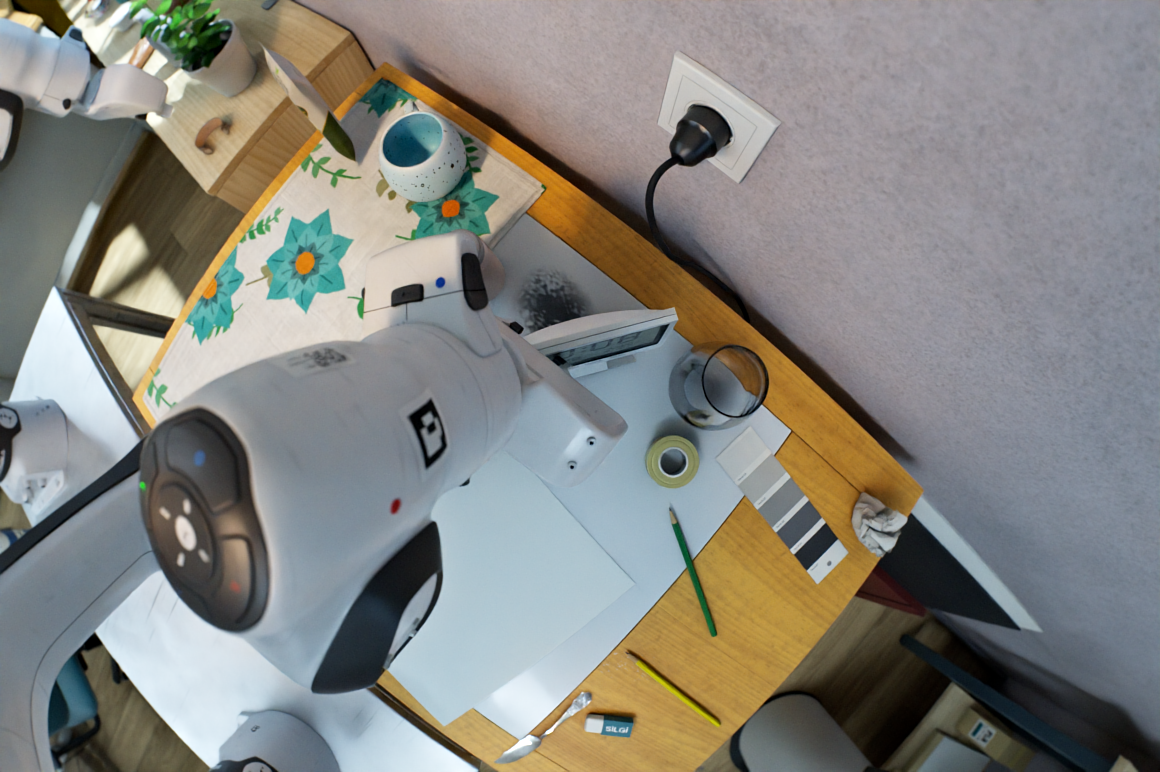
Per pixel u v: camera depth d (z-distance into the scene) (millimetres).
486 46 418
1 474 366
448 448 187
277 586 105
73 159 971
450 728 456
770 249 406
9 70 198
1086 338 185
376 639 162
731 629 466
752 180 341
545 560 474
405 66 598
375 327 239
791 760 916
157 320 770
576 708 455
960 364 313
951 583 699
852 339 423
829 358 494
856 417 564
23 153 767
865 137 224
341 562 128
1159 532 197
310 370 140
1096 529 277
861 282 341
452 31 427
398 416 156
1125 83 83
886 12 150
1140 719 386
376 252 503
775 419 486
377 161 514
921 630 1212
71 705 738
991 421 328
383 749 453
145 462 108
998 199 181
